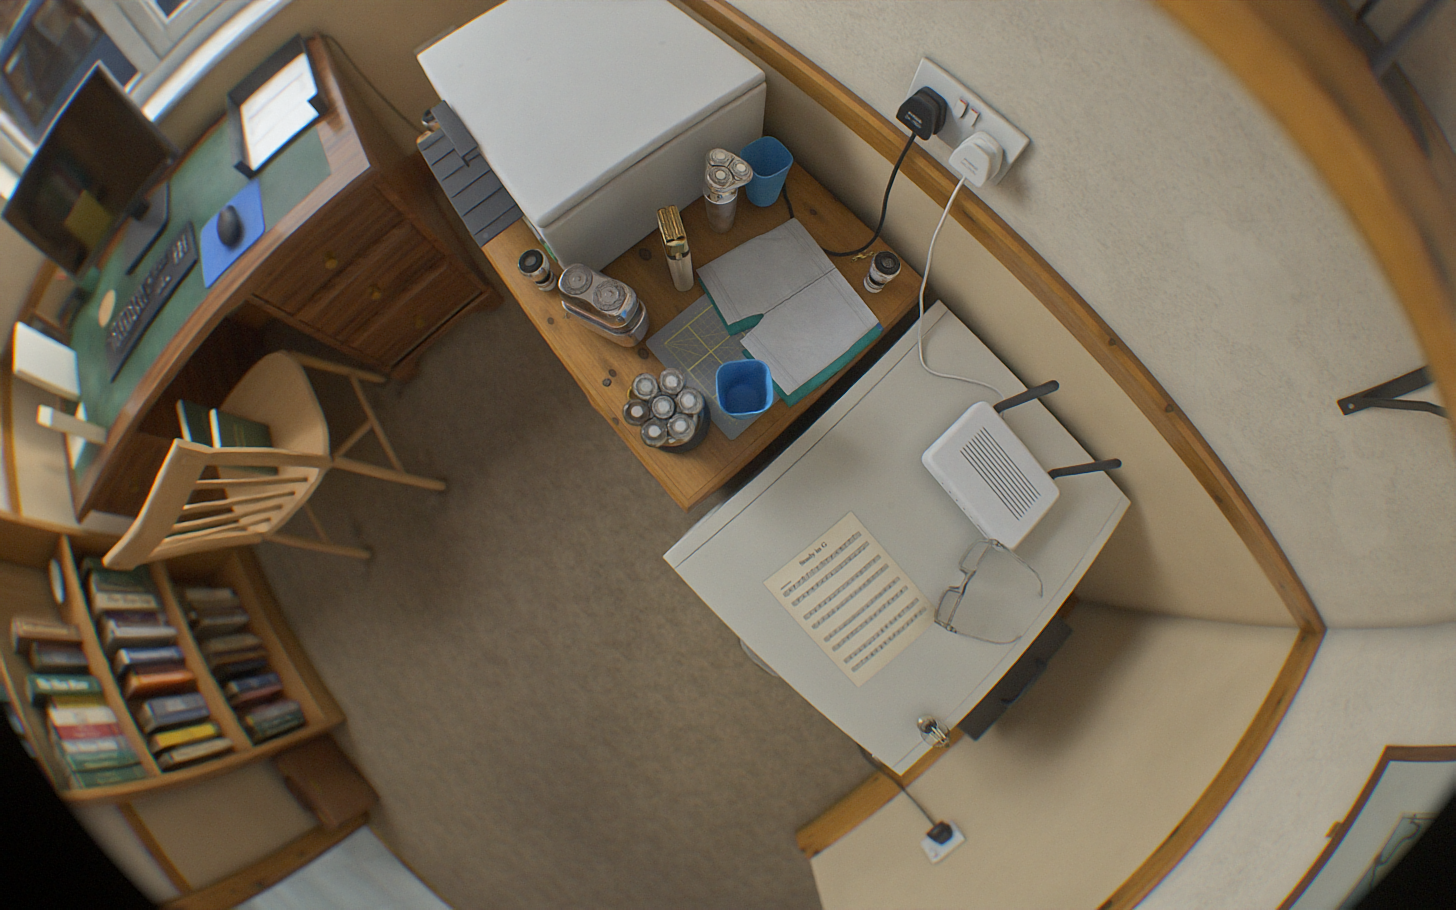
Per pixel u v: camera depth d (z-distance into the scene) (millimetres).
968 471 627
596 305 578
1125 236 443
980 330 757
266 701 774
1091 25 340
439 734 934
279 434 830
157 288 622
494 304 1430
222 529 588
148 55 601
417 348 1288
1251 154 282
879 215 781
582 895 736
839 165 777
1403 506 217
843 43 593
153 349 586
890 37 529
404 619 1068
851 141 714
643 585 1183
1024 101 449
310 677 894
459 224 1558
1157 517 632
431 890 629
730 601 583
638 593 1174
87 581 363
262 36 817
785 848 870
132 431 525
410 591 1105
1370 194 76
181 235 669
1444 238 69
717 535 617
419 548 1159
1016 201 543
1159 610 761
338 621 1026
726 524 624
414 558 1145
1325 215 243
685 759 989
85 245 508
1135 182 399
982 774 742
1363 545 277
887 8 502
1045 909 297
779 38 676
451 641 1064
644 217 710
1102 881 285
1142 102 345
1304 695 295
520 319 1445
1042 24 377
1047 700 823
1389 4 118
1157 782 402
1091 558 609
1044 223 528
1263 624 485
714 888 792
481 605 1118
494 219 643
